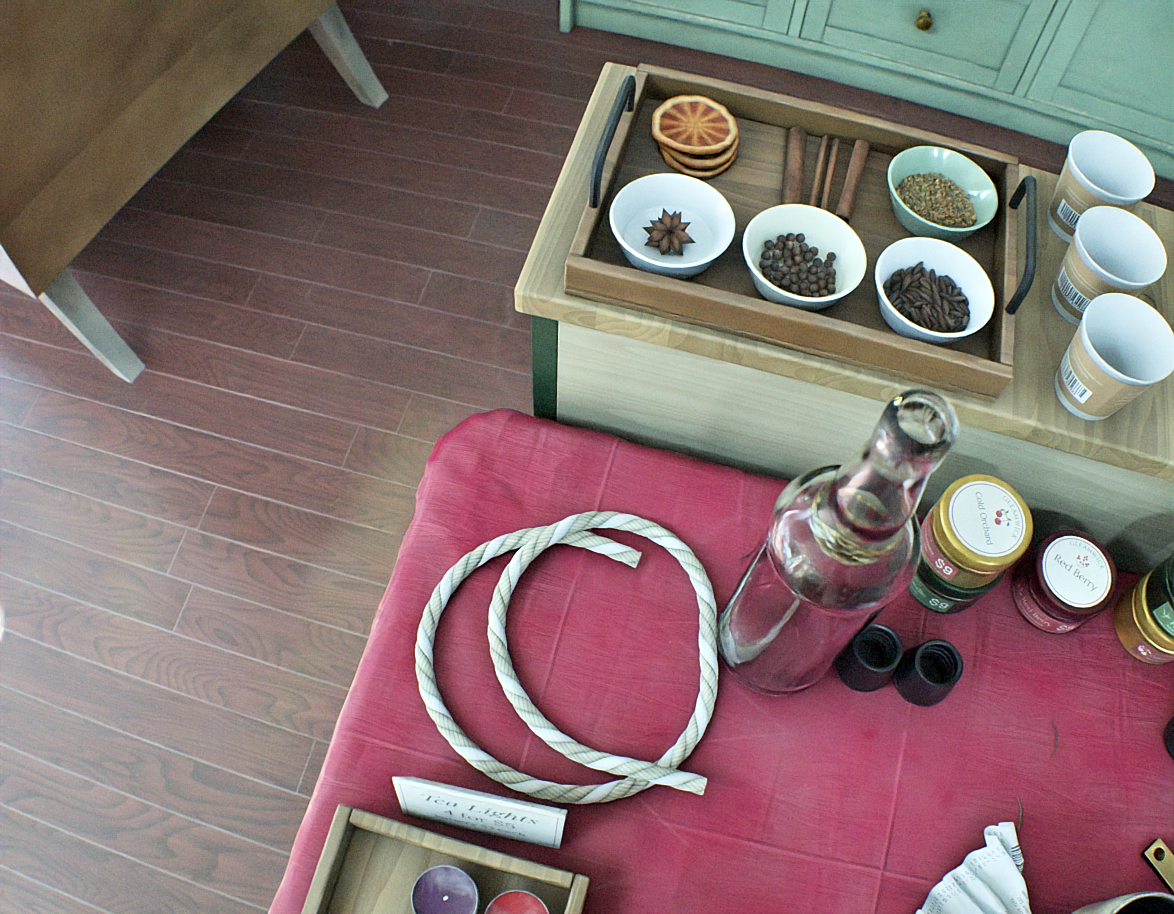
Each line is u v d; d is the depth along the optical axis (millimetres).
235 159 1790
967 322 586
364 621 1397
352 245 1698
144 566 1422
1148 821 578
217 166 1782
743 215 627
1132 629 616
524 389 1575
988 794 587
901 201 606
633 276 572
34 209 1290
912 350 556
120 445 1512
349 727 599
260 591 1412
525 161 1796
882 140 647
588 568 649
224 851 1245
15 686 1330
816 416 636
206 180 1765
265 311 1632
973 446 614
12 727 1303
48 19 1084
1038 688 619
